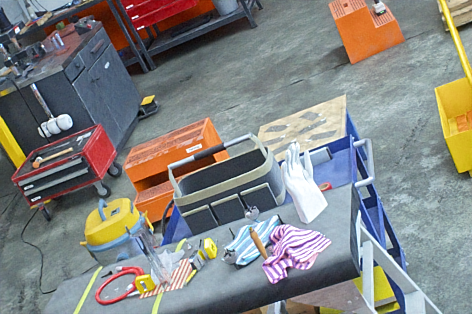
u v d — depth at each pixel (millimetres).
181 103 7229
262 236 2688
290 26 7813
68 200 6345
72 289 3041
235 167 3337
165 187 5111
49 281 5180
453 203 3877
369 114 5207
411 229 3845
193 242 2932
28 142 6571
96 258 4350
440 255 3566
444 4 3873
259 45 7722
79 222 5835
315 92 5979
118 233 4175
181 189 3353
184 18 9405
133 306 2718
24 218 6440
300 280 2470
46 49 6959
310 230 2601
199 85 7463
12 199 7006
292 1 8616
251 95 6565
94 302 2861
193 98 7198
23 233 6155
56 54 6667
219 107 6663
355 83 5779
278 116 5893
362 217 3003
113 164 6254
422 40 5923
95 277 3040
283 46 7345
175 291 2674
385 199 4193
